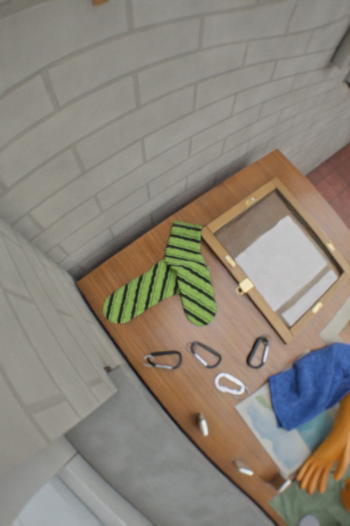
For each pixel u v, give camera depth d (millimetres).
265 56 424
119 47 264
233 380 605
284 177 753
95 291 662
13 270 306
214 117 542
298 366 590
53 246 566
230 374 615
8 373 157
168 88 390
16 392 150
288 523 488
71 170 419
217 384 600
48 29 185
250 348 630
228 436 573
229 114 564
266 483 529
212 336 638
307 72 556
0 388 135
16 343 200
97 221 606
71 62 245
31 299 309
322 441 555
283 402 583
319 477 508
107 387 356
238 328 643
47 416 164
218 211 720
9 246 345
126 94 352
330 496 505
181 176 684
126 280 670
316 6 348
